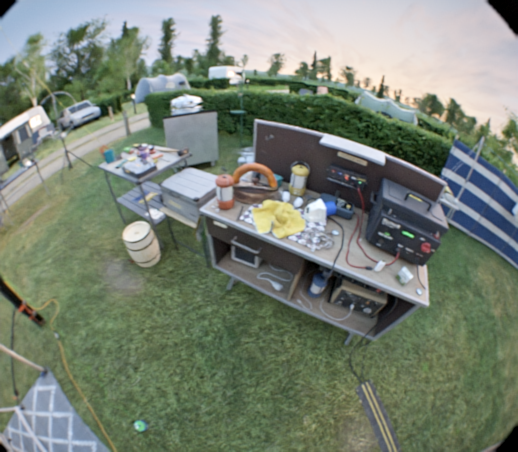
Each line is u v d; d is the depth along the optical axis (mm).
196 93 3611
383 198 682
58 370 748
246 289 1473
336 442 647
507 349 591
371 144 2628
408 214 649
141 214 1605
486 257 1671
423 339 1055
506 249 1478
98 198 2277
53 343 896
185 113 2220
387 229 696
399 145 2367
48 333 938
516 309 874
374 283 666
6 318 823
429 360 925
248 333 1222
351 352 1023
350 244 815
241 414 825
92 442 453
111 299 1283
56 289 1247
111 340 1056
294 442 683
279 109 2957
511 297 1048
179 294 1407
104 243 1726
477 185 1566
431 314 1211
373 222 769
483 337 857
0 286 581
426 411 619
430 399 682
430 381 797
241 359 1085
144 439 610
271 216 895
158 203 1725
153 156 1514
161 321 1222
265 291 1133
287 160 1076
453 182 1827
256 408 846
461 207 1892
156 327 1197
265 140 1067
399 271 703
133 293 1368
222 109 3592
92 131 6004
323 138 855
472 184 1624
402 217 674
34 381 577
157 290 1410
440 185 678
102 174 2868
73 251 1607
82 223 1911
